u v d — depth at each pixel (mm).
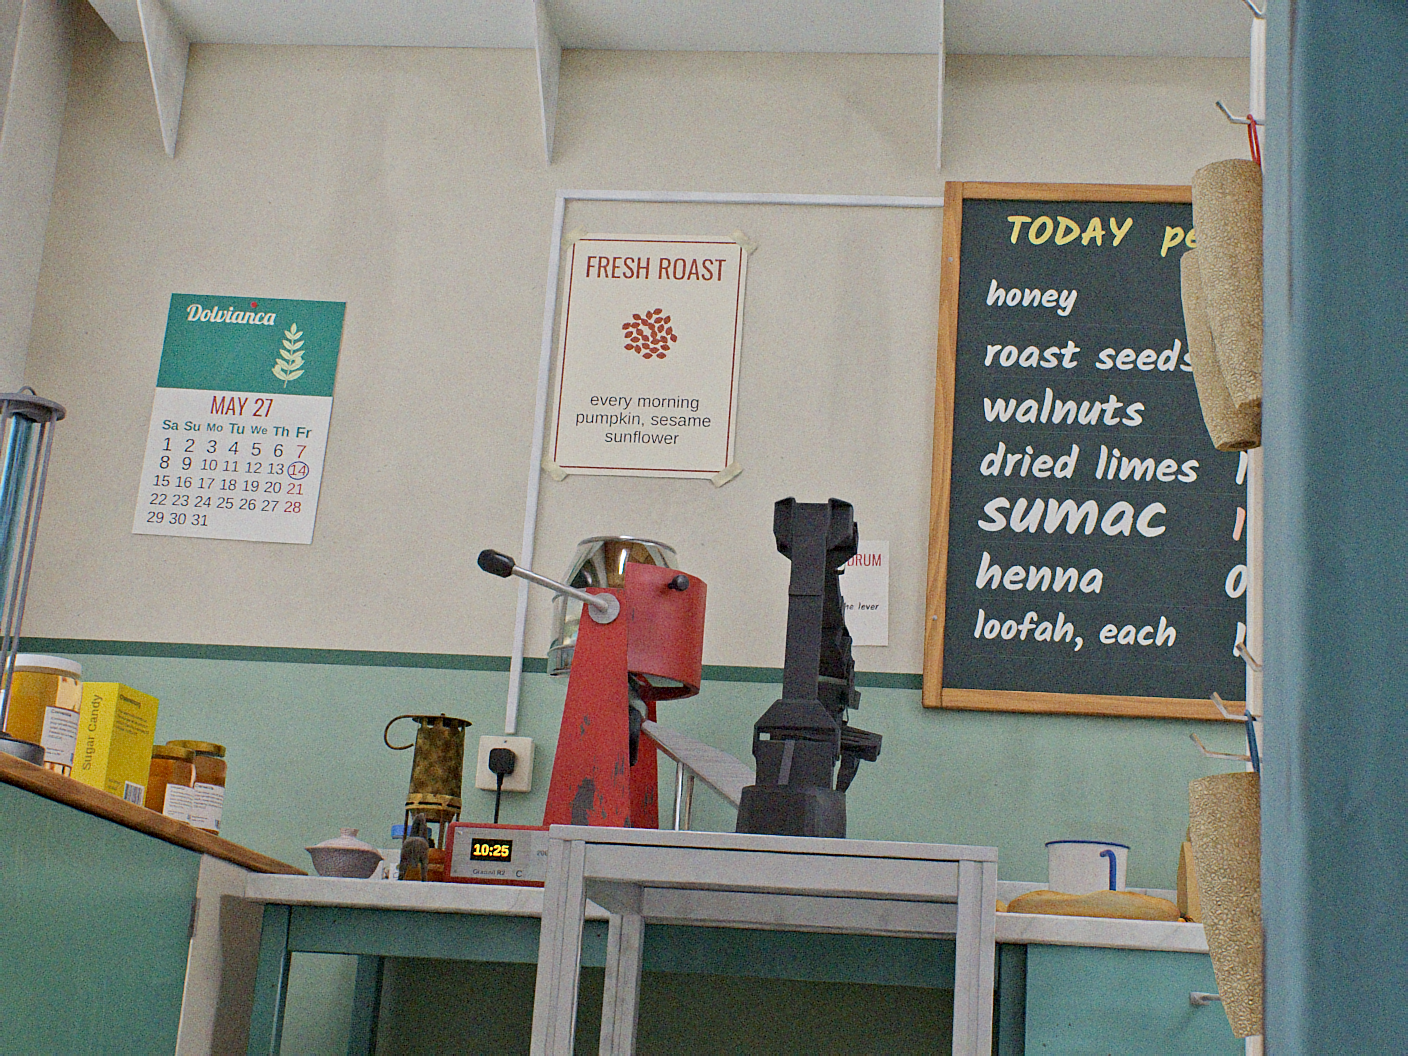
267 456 3715
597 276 3747
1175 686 3465
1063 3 3606
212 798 3137
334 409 3730
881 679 3523
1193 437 3568
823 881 2401
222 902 2982
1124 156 3721
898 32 3734
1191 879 3258
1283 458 364
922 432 3625
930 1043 3369
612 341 3713
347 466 3701
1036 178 3725
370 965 3420
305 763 3573
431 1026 3444
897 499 3599
